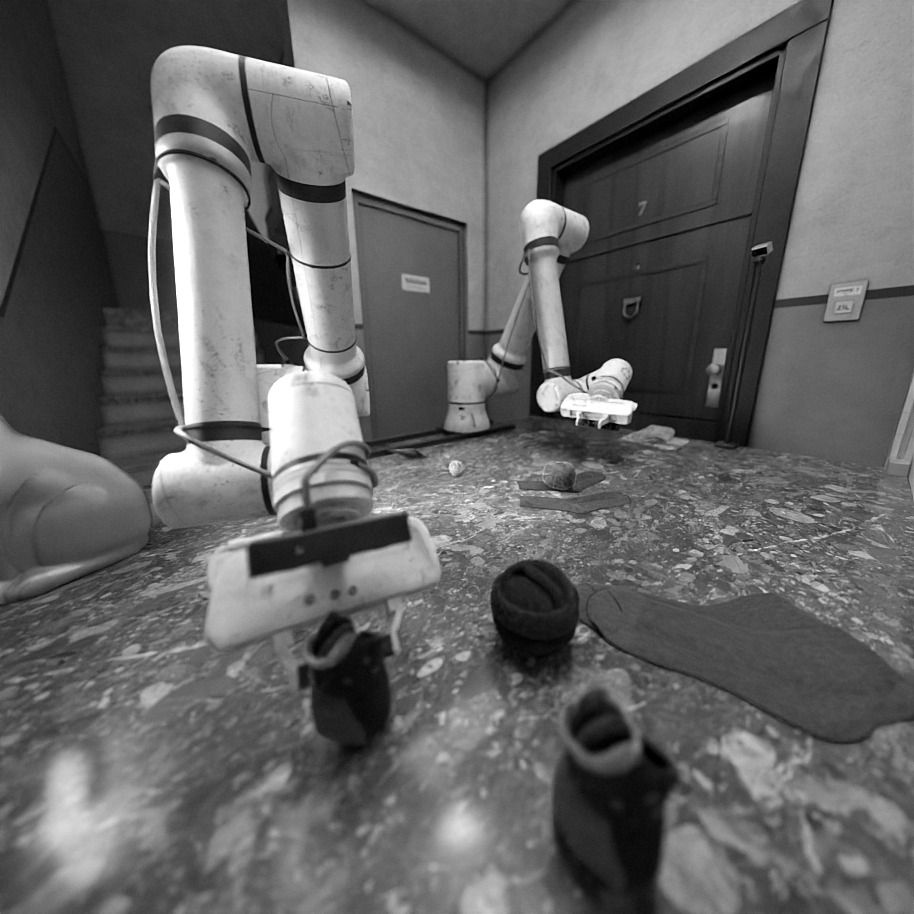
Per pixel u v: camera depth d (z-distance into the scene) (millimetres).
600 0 1533
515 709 309
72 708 316
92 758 276
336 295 723
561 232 1088
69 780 261
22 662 365
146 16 3405
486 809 241
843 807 239
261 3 3929
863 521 646
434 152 1964
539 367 2111
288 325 2299
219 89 457
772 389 1289
